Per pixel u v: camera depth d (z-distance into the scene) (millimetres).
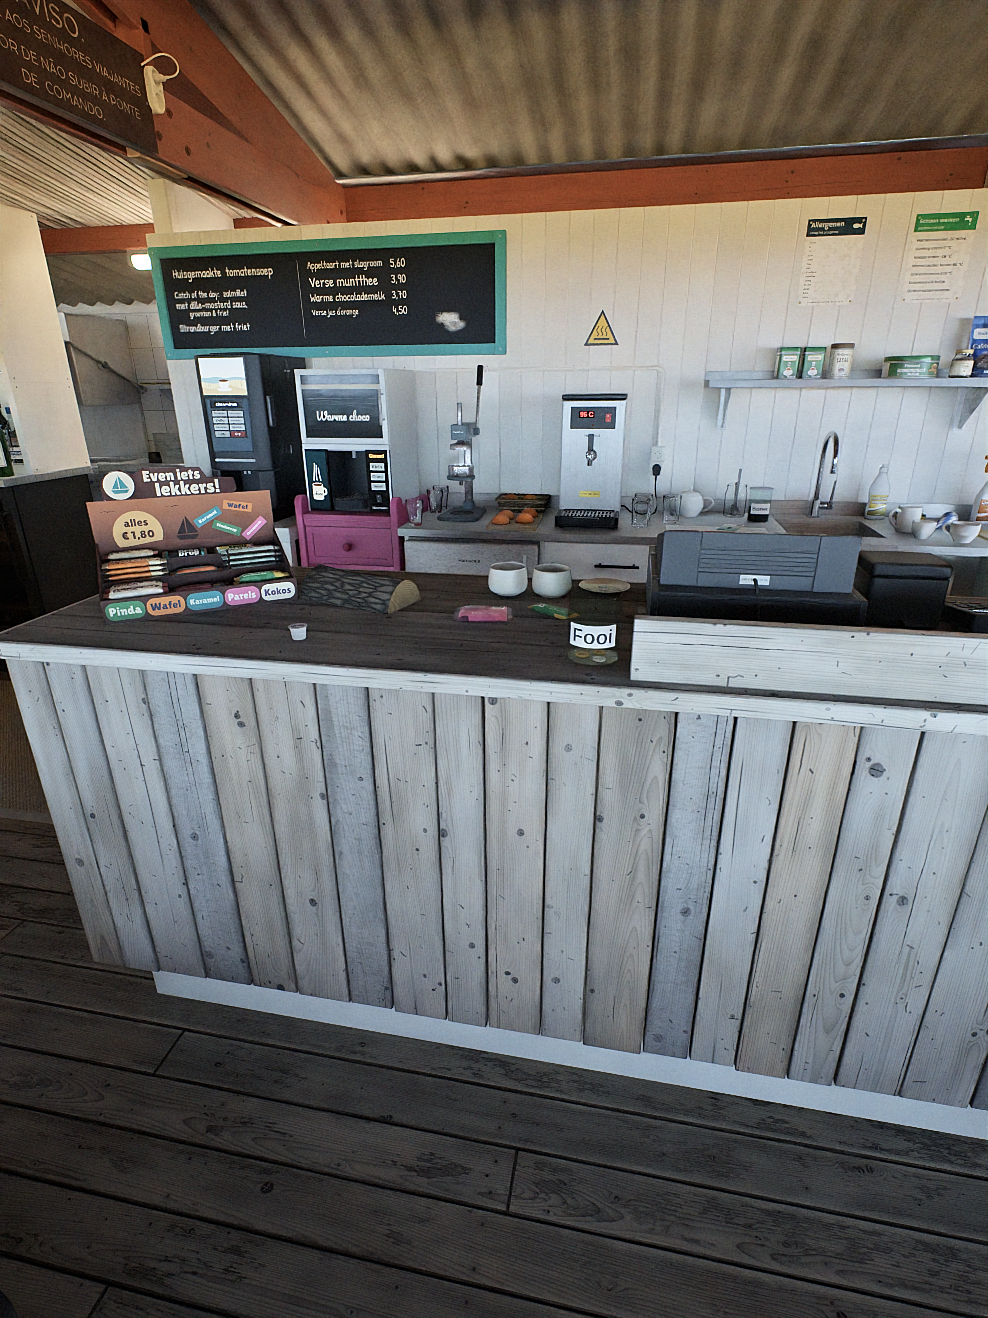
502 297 2886
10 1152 1376
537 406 3047
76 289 5316
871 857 1119
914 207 2532
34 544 3420
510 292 2901
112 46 1920
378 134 3046
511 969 1366
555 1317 1126
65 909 2017
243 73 2568
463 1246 1220
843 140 2987
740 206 2635
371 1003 1478
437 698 1170
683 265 2742
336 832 1322
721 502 3025
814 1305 1139
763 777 1106
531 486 3181
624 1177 1324
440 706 1175
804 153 3010
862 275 2638
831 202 2575
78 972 1798
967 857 1084
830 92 2684
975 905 1115
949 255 2562
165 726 1309
